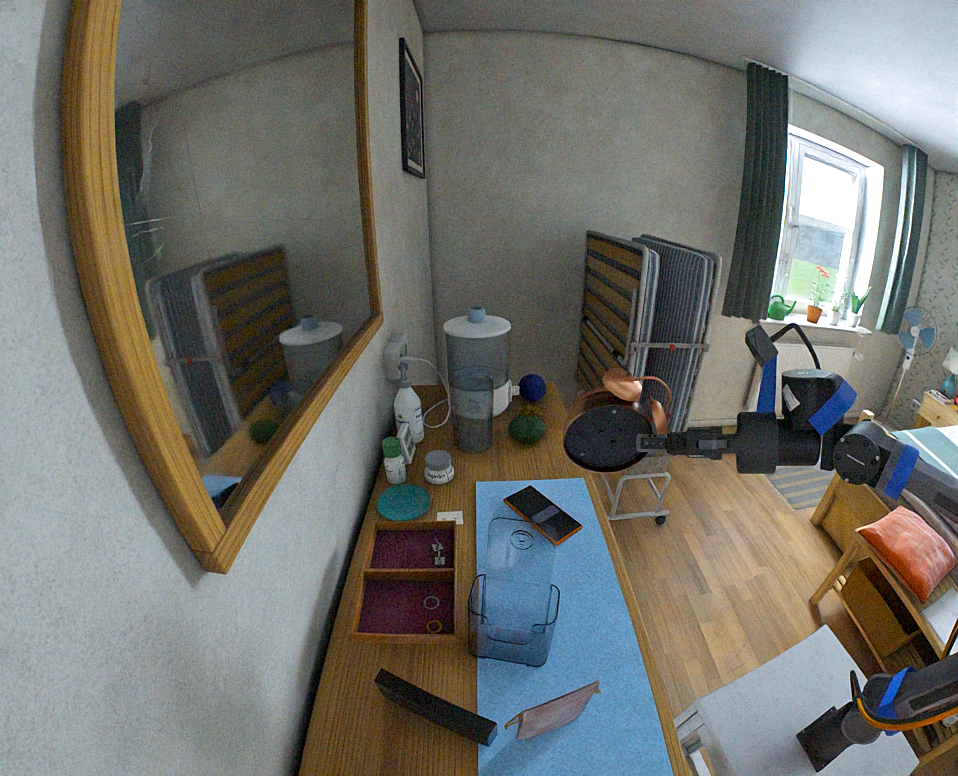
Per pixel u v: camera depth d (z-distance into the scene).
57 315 0.145
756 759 0.312
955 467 0.991
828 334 2.247
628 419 0.462
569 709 0.349
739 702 0.399
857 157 1.665
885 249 1.890
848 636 1.036
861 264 2.069
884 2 0.360
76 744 0.092
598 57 1.524
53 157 0.114
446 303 2.184
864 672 0.864
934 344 1.759
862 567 1.077
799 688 0.386
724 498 1.927
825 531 1.586
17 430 0.117
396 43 0.955
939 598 0.658
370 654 0.488
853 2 0.466
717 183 1.823
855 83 1.021
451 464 0.898
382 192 0.959
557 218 1.961
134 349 0.193
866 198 1.857
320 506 0.570
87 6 0.072
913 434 1.264
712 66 1.483
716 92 1.560
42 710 0.082
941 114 0.745
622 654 0.474
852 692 0.314
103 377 0.188
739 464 0.387
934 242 1.721
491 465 0.893
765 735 0.340
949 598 0.634
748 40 1.093
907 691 0.189
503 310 2.208
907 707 0.177
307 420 0.480
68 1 0.063
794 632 1.144
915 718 0.128
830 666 0.397
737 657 1.120
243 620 0.326
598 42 1.481
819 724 0.305
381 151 0.917
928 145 1.173
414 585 0.551
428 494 0.786
